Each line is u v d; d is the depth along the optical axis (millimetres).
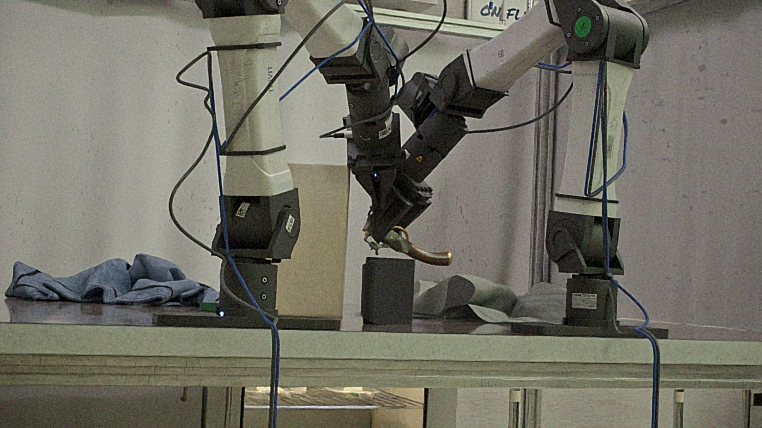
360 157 1576
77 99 2105
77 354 1156
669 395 3205
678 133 2043
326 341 1253
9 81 2049
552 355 1356
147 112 2140
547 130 2414
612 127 1434
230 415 2246
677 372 1433
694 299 2001
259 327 1249
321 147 2287
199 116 2191
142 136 2136
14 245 2060
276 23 1259
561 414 3085
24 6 2064
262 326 1247
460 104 1623
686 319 2004
